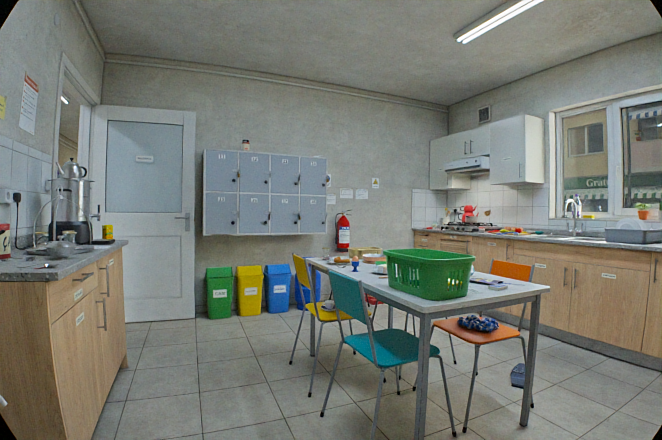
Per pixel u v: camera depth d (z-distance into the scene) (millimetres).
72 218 1705
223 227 3196
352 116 4142
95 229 2902
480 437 1508
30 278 922
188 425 1576
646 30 2241
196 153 3427
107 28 2587
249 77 3604
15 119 1444
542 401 1788
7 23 1148
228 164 3236
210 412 1706
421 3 2360
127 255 3024
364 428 1613
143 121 3040
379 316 3480
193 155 3237
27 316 918
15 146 1456
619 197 2772
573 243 2540
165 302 3168
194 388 1947
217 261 3545
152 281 3119
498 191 3954
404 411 1763
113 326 1816
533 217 3517
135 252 3052
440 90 4154
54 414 943
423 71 3600
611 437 1364
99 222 2914
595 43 2661
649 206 2483
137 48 3001
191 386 1969
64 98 4113
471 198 4355
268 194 3404
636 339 2082
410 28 2726
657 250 1957
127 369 2119
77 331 1210
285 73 3722
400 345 1596
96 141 2879
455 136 4183
